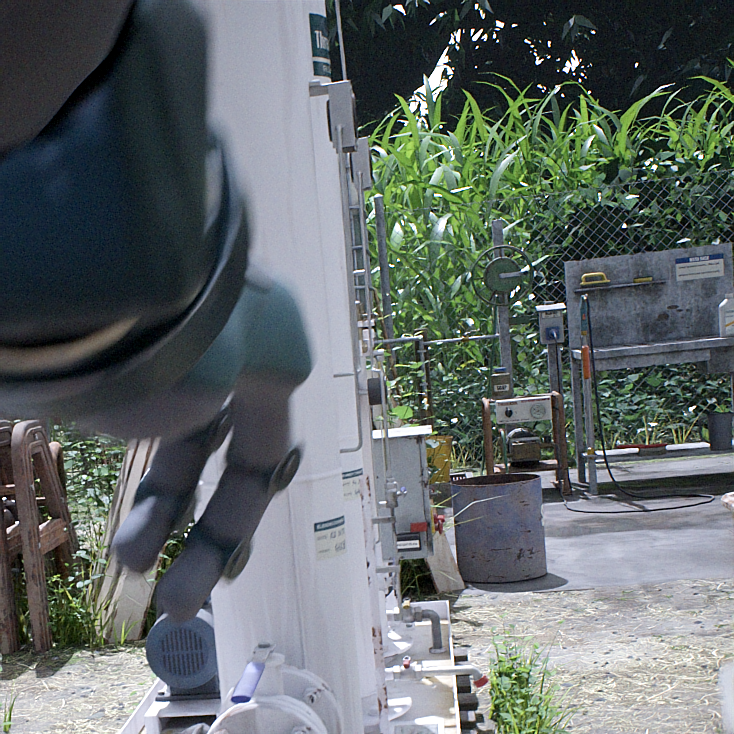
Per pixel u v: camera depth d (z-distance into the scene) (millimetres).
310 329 2154
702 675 4006
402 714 3048
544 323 8375
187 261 205
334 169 2833
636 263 8206
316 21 2774
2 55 156
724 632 4471
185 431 263
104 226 200
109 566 5630
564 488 7966
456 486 5703
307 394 2157
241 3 2064
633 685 3981
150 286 207
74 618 5321
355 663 2268
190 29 207
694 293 8162
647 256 8187
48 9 155
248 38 2071
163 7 190
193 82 206
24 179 197
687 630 4549
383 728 2861
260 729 1929
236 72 2077
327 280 2825
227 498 385
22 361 229
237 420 370
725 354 7750
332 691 2147
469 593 5500
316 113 2785
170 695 3181
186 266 206
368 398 3387
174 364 236
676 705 3746
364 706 2947
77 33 162
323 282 2188
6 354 233
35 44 158
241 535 386
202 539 389
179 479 390
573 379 8346
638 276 8215
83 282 208
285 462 382
